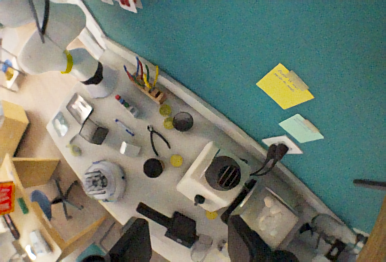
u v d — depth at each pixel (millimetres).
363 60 63
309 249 304
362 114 95
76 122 562
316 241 406
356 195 181
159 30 270
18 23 144
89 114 556
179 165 499
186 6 169
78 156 531
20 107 1473
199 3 151
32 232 544
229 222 72
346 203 236
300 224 342
